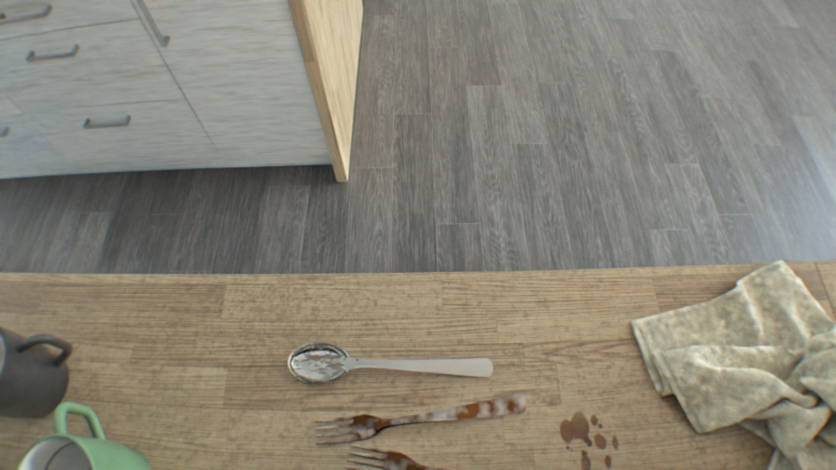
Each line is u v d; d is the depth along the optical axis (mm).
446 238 1506
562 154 1679
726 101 1839
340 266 1455
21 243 1484
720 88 1878
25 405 356
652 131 1743
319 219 1538
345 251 1481
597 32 2037
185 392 414
